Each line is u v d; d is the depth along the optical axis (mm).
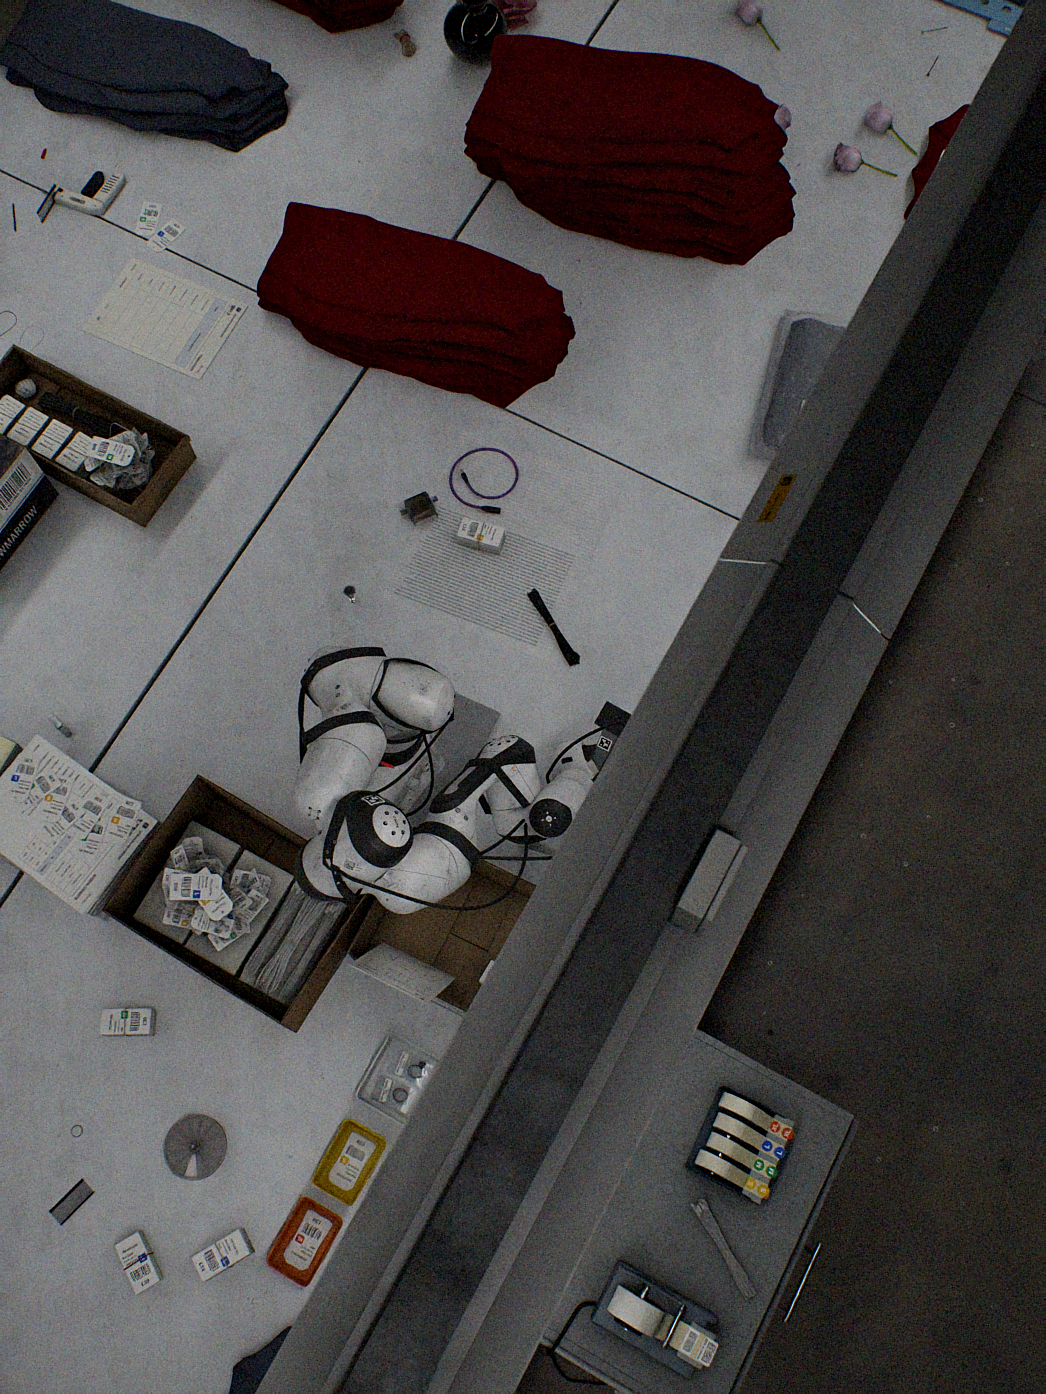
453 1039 1345
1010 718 3489
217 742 2560
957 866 3362
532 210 2958
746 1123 2422
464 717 2559
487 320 2661
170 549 2698
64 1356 2210
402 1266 1227
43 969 2423
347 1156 2301
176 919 2314
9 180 3012
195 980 2411
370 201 2974
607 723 2330
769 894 3348
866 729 3487
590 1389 2986
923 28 3108
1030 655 3546
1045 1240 3071
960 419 1533
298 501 2729
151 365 2843
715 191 2703
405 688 2167
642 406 2787
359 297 2738
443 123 3043
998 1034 3225
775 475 1541
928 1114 3167
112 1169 2306
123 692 2598
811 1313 3029
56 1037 2382
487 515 2710
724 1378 2288
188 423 2795
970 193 1612
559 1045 1249
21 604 2664
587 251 2919
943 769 3447
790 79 3066
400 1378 1158
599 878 1343
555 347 2754
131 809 2440
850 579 1447
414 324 2683
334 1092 2342
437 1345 1166
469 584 2660
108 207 2982
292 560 2685
